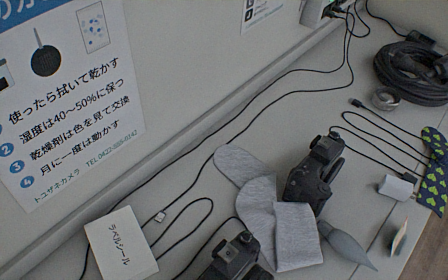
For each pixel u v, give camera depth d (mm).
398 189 580
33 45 323
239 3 555
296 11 736
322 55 880
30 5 297
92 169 499
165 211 568
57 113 393
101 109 445
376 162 657
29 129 374
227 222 560
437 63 757
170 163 629
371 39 943
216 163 633
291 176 537
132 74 453
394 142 693
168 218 560
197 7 481
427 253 1484
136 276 473
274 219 547
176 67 519
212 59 584
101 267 472
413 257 1472
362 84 810
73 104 404
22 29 304
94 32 371
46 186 443
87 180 504
